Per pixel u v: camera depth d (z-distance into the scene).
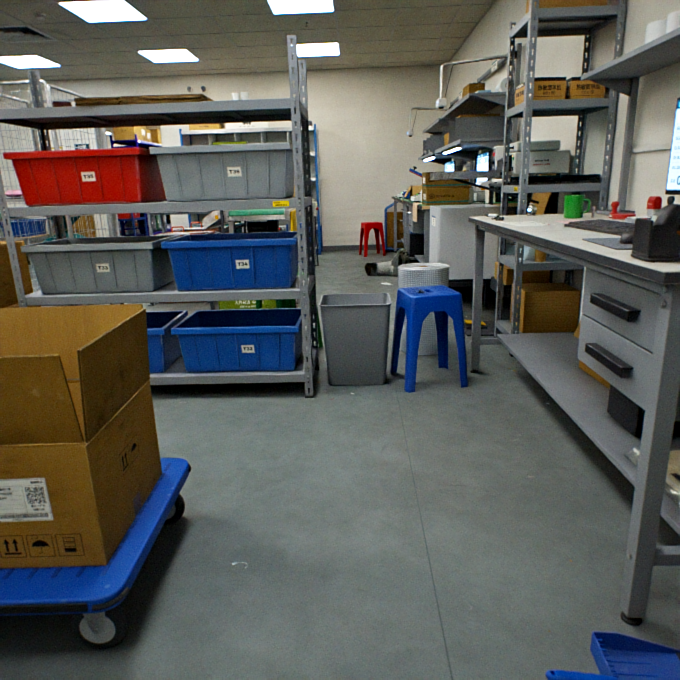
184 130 8.116
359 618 1.271
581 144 3.174
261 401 2.587
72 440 1.105
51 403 1.066
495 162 3.994
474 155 5.814
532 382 2.718
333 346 2.685
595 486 1.784
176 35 5.867
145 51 6.484
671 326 1.035
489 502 1.714
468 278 3.895
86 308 1.459
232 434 2.248
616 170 2.785
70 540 1.174
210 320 2.931
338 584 1.382
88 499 1.147
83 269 2.511
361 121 8.009
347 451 2.073
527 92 2.744
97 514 1.158
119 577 1.156
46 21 5.265
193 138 8.134
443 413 2.387
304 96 2.658
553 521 1.608
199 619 1.284
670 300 1.024
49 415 1.078
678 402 1.122
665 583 1.350
